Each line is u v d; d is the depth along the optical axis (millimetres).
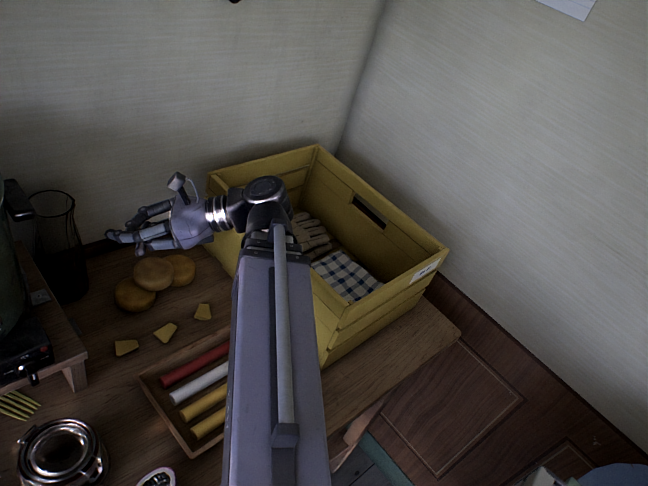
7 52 619
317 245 1086
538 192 909
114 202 895
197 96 860
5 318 574
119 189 883
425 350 994
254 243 645
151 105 810
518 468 1161
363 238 1093
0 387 594
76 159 785
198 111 884
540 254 945
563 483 395
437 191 1076
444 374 1242
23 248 752
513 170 931
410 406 1381
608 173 811
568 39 791
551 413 1043
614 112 776
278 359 487
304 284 607
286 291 553
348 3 951
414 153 1089
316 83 1044
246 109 959
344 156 1254
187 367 791
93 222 894
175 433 707
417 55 1004
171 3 717
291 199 1172
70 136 751
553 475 398
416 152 1084
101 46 691
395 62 1048
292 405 452
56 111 711
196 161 963
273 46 898
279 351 492
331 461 1378
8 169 721
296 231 1091
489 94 918
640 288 832
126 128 808
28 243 831
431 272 979
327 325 812
